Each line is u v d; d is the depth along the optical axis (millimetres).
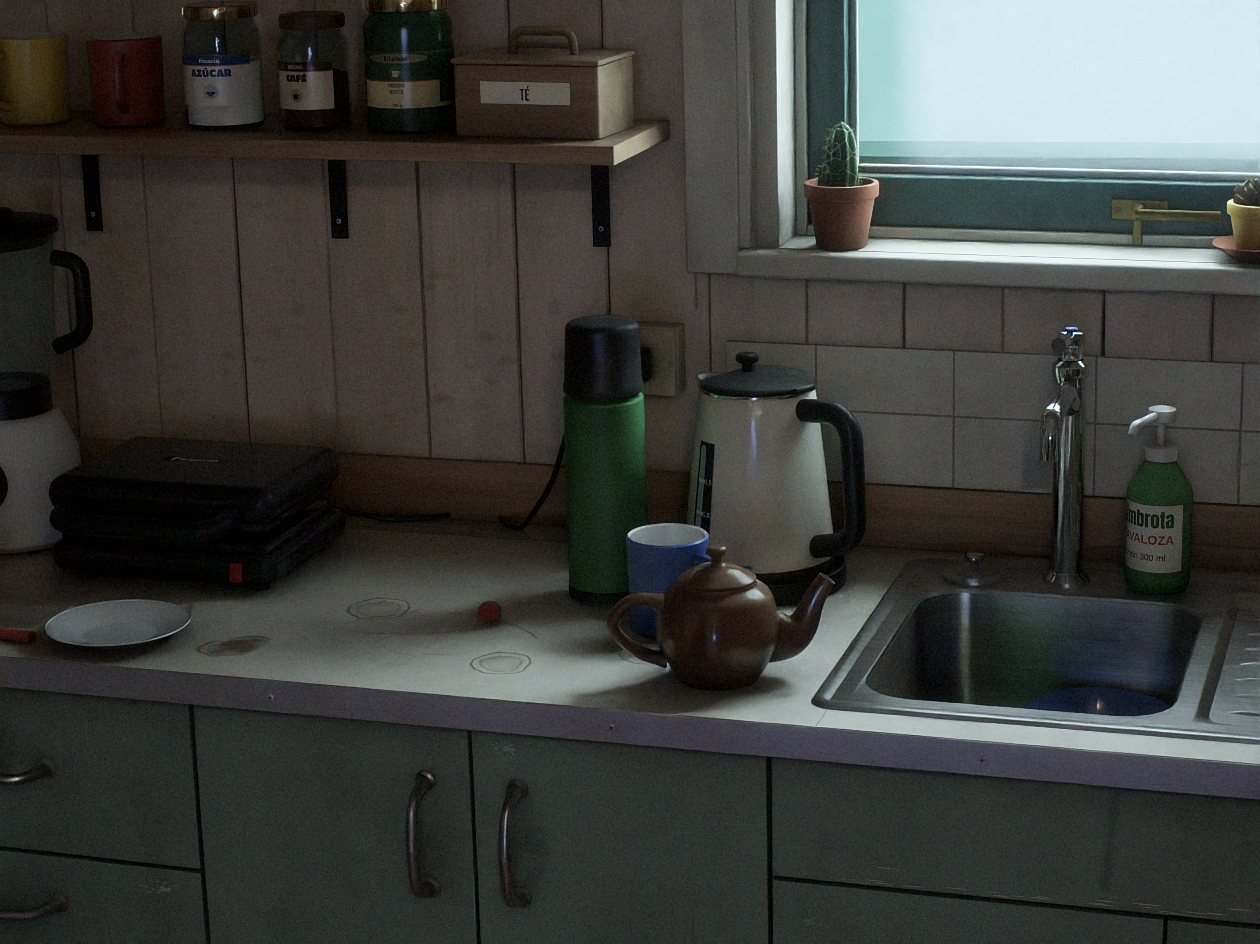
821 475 2710
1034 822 2341
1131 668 2680
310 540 2836
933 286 2795
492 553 2890
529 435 2979
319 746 2541
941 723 2352
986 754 2309
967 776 2349
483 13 2868
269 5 2940
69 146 2834
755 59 2790
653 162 2853
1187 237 2778
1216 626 2583
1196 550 2770
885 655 2536
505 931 2532
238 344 3060
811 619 2460
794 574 2692
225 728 2568
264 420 3075
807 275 2802
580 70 2682
